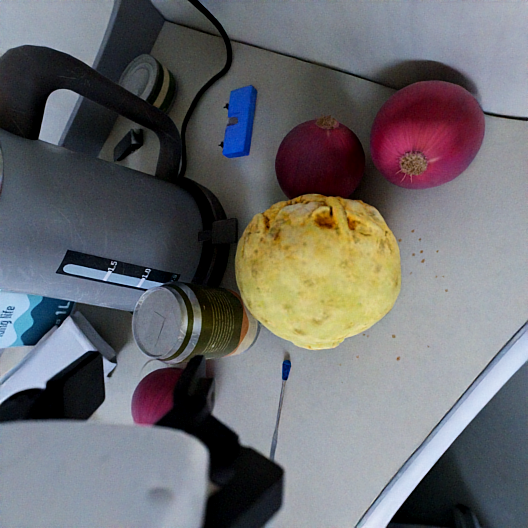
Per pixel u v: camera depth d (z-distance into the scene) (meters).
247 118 0.370
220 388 0.352
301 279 0.199
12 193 0.219
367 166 0.304
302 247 0.199
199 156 0.421
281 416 0.312
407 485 0.289
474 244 0.250
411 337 0.264
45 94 0.248
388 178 0.252
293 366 0.313
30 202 0.226
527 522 0.892
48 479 0.085
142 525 0.074
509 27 0.200
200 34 0.457
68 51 0.461
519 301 0.231
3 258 0.228
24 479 0.087
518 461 0.897
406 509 0.999
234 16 0.363
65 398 0.150
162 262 0.317
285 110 0.361
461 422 0.275
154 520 0.076
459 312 0.249
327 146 0.250
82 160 0.274
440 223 0.265
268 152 0.365
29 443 0.100
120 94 0.284
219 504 0.097
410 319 0.266
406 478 0.289
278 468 0.112
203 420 0.135
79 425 0.109
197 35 0.460
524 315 0.228
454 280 0.254
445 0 0.201
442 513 0.959
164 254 0.316
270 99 0.374
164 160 0.351
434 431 0.245
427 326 0.259
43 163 0.239
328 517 0.276
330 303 0.197
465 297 0.248
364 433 0.271
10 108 0.238
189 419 0.127
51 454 0.094
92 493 0.081
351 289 0.198
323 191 0.261
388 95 0.303
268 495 0.103
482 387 0.270
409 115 0.215
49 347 0.413
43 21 0.438
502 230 0.242
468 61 0.227
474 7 0.198
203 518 0.093
